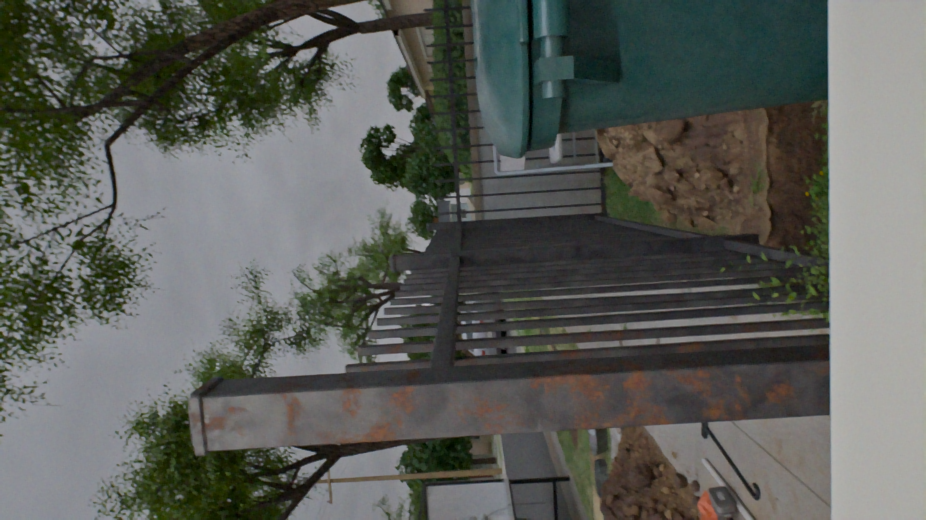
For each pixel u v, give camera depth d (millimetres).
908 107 340
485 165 4679
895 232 356
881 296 371
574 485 6960
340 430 712
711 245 2229
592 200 4703
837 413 424
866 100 374
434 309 1453
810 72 933
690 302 1330
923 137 330
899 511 367
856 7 378
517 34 838
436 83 4990
